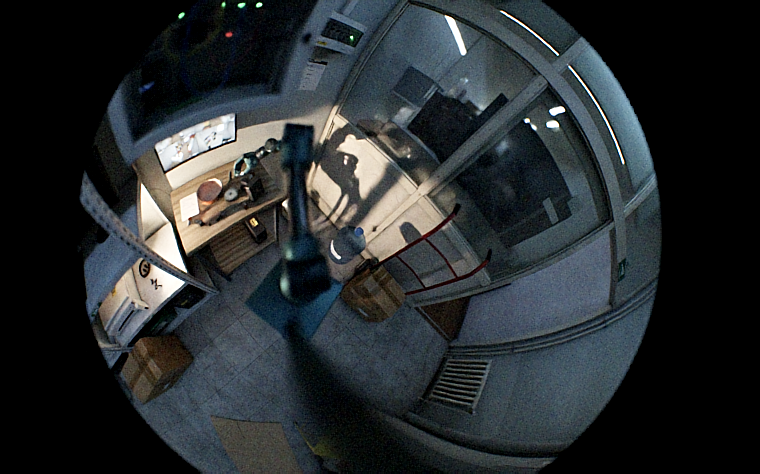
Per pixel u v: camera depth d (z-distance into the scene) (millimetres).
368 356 1264
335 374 86
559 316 730
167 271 330
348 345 1244
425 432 700
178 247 519
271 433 479
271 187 781
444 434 570
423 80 971
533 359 680
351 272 1600
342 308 1389
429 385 1325
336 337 1235
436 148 970
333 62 599
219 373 595
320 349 1122
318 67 580
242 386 643
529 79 897
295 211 418
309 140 451
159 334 359
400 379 1254
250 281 1101
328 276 432
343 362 1144
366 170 1173
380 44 594
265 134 775
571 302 678
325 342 1171
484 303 1883
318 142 1247
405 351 1441
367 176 1198
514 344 998
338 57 578
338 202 1558
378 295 1098
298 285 385
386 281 1178
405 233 1270
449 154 891
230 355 733
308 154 443
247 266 1138
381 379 1187
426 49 768
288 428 586
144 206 287
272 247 1324
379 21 394
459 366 1231
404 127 984
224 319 847
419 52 788
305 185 445
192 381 392
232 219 605
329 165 1367
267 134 787
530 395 417
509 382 696
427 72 1123
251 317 979
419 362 1437
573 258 913
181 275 430
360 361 1210
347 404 51
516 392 552
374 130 1243
